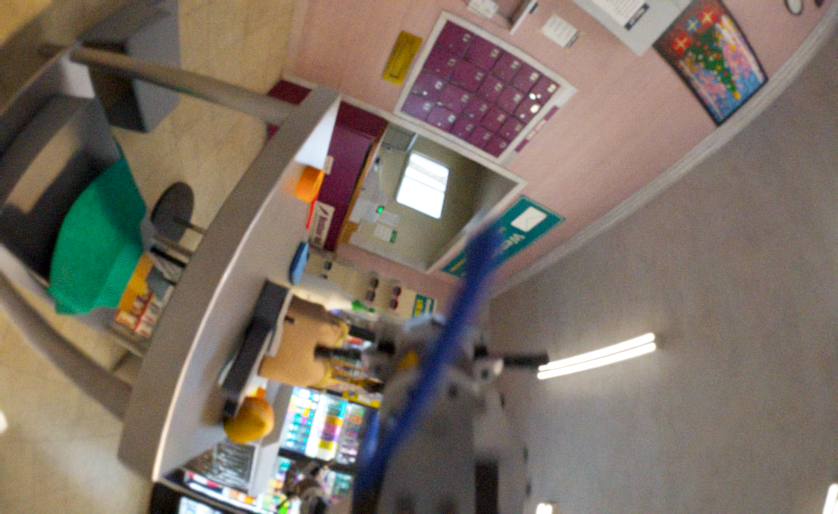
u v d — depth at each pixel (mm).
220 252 236
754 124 1162
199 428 238
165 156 1067
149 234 877
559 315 2776
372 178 3077
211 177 1627
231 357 329
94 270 470
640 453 1351
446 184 5124
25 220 276
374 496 62
